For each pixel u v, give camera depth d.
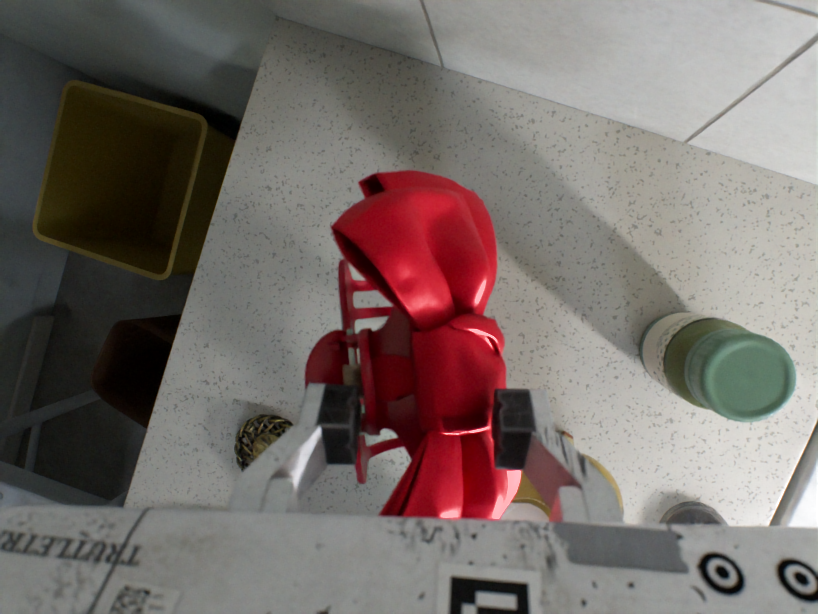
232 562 0.106
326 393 0.153
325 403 0.150
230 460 0.371
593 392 0.327
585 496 0.126
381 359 0.170
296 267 0.355
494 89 0.326
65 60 1.126
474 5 0.237
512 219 0.329
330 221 0.349
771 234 0.305
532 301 0.330
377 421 0.169
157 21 0.504
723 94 0.235
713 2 0.175
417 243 0.149
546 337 0.330
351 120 0.343
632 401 0.323
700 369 0.224
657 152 0.313
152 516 0.114
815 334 0.304
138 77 0.974
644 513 0.326
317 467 0.150
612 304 0.322
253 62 0.532
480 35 0.266
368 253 0.139
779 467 0.311
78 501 0.964
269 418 0.364
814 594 0.101
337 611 0.099
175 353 0.374
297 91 0.348
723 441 0.315
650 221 0.315
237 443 0.362
